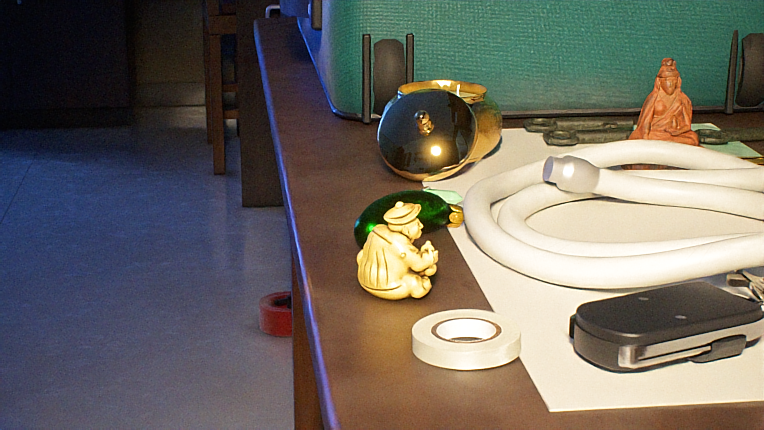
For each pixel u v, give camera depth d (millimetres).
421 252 635
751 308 567
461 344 563
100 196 3412
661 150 834
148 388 2279
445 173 834
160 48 4398
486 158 895
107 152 3850
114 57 4047
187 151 3862
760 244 618
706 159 826
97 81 4062
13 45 4001
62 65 4035
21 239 3069
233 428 2132
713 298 579
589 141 930
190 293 2727
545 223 755
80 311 2629
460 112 844
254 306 2656
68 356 2412
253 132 3268
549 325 605
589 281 636
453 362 559
